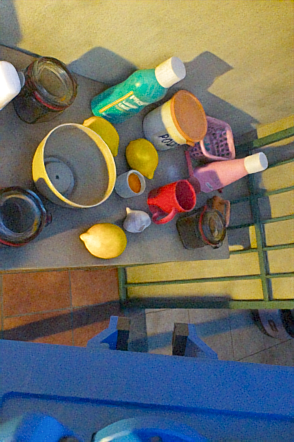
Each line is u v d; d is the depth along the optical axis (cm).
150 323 189.4
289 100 111.5
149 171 89.4
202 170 106.7
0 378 18.3
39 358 19.8
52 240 73.5
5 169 69.0
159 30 74.6
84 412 17.2
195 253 104.6
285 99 110.6
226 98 106.7
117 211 86.7
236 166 100.3
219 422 17.6
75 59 81.9
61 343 152.8
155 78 75.1
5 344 20.5
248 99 108.6
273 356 268.3
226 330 233.7
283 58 88.6
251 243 131.6
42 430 9.1
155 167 90.0
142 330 184.1
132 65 86.1
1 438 8.7
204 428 17.1
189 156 104.4
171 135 92.3
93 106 84.9
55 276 156.0
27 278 147.2
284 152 124.2
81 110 84.1
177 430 15.1
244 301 127.9
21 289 144.7
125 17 70.1
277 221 121.3
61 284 157.3
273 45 83.0
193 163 111.0
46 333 149.0
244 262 133.2
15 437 8.6
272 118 124.0
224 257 114.3
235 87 100.7
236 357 236.5
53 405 17.4
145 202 93.8
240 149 131.2
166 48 80.8
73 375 19.0
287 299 121.1
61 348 20.8
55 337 151.4
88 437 15.7
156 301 164.3
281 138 121.0
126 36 75.6
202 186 109.4
